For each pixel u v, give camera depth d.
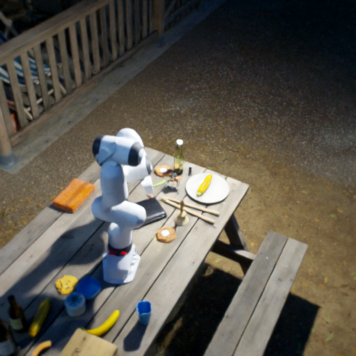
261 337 2.436
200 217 2.613
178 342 2.871
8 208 3.638
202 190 2.730
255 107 4.803
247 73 5.306
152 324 2.131
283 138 4.433
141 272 2.338
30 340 2.056
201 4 6.485
